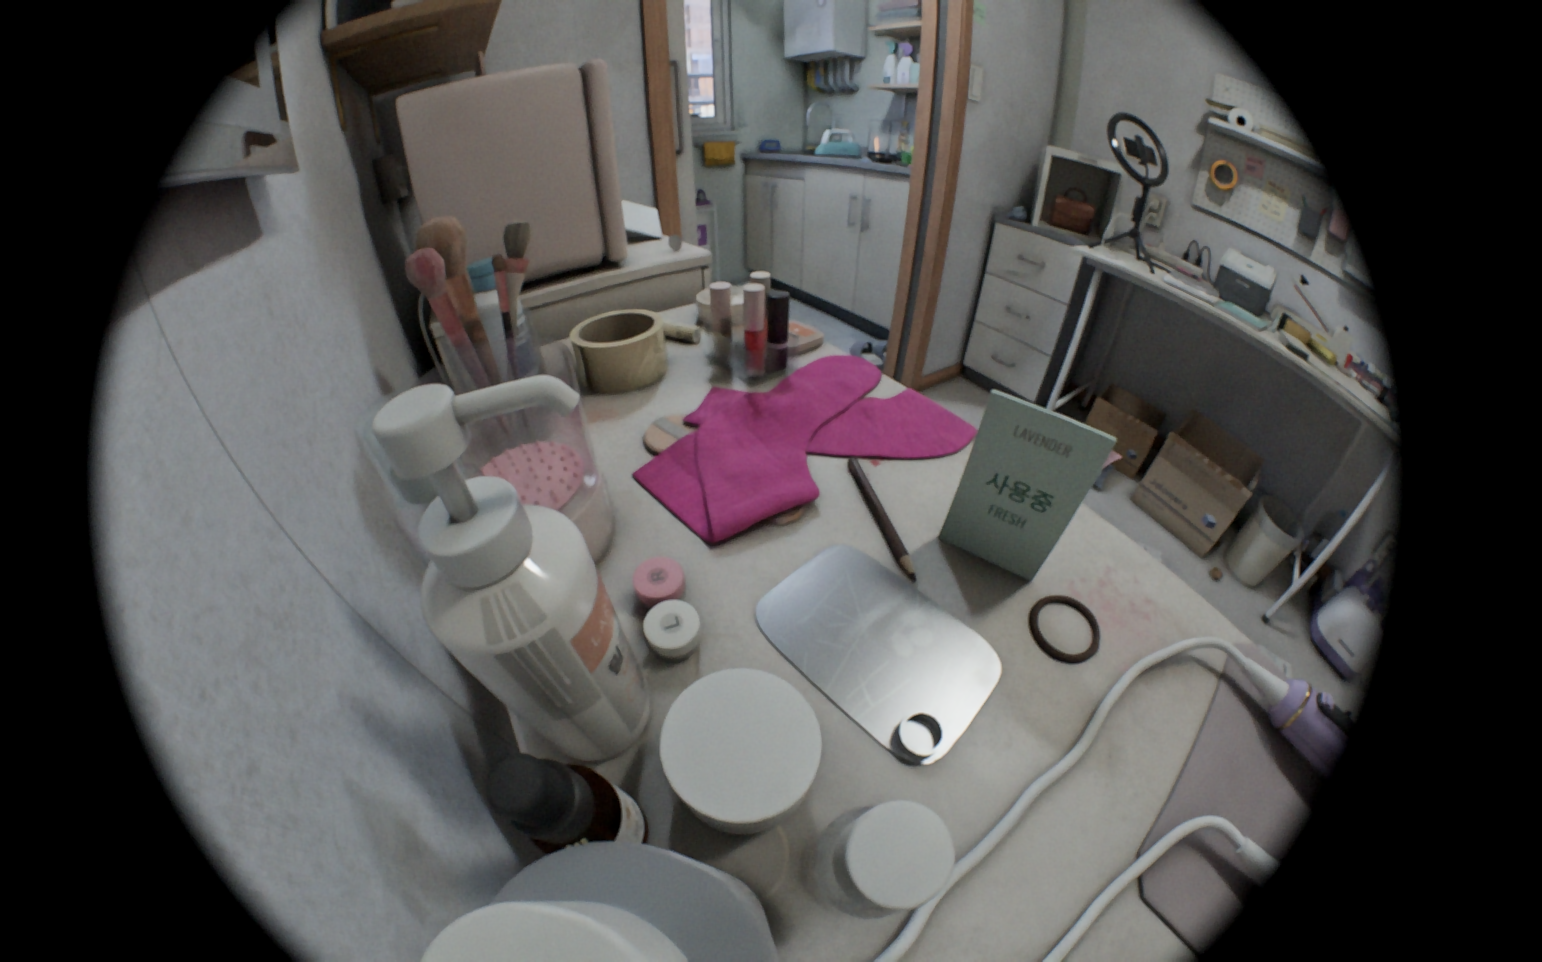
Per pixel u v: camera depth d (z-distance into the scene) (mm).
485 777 226
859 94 2055
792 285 2622
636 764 179
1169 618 211
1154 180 888
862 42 1724
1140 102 984
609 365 398
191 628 66
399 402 87
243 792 58
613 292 559
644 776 175
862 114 2115
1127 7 778
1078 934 100
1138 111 1011
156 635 51
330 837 81
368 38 240
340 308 263
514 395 94
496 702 324
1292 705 124
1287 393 943
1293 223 698
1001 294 1567
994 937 112
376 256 403
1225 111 719
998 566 255
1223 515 985
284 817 68
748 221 2695
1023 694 193
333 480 195
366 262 357
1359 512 536
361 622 173
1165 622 210
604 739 164
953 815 155
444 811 159
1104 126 1160
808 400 368
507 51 543
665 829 158
